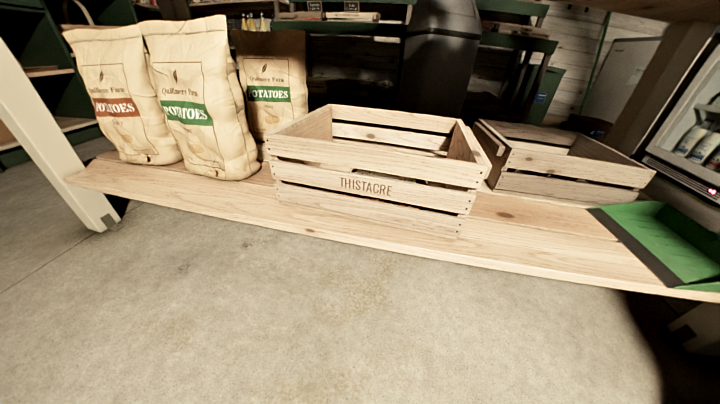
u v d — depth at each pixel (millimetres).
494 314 474
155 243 589
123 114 479
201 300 465
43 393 292
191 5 1896
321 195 406
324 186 392
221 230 652
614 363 382
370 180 361
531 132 696
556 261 356
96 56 434
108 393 309
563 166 469
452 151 516
